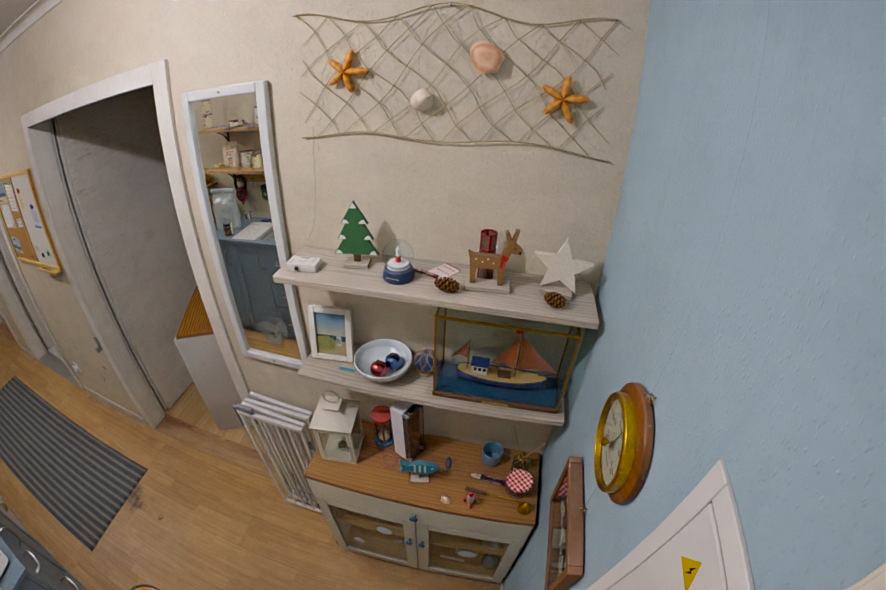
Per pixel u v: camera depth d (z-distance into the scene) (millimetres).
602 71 660
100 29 738
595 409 763
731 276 325
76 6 687
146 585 473
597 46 634
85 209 1435
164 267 2098
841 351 164
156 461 1876
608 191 792
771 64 236
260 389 1463
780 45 216
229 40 744
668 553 309
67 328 1768
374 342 1134
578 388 960
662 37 513
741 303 301
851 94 145
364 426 1368
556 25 630
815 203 199
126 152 1624
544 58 667
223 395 2026
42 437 1758
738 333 300
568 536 618
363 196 919
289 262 905
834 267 179
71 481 1574
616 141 730
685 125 448
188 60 783
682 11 418
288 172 920
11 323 2234
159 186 1936
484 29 663
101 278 1630
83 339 1759
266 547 1580
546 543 906
